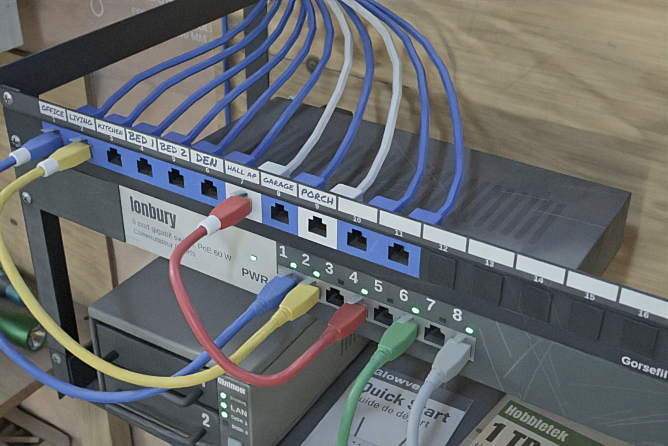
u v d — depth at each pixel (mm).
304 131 649
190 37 956
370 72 602
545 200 567
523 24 706
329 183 582
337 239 492
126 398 474
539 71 716
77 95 1041
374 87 808
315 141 572
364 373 459
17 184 532
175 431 679
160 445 1300
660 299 401
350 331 493
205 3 757
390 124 560
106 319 661
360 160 611
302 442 683
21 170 626
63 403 1399
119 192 579
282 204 503
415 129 804
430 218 488
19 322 1127
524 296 440
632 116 690
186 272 707
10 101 595
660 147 689
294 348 653
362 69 807
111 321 659
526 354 458
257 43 856
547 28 697
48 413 1441
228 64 883
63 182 605
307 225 500
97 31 661
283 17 677
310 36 642
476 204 561
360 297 503
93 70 668
